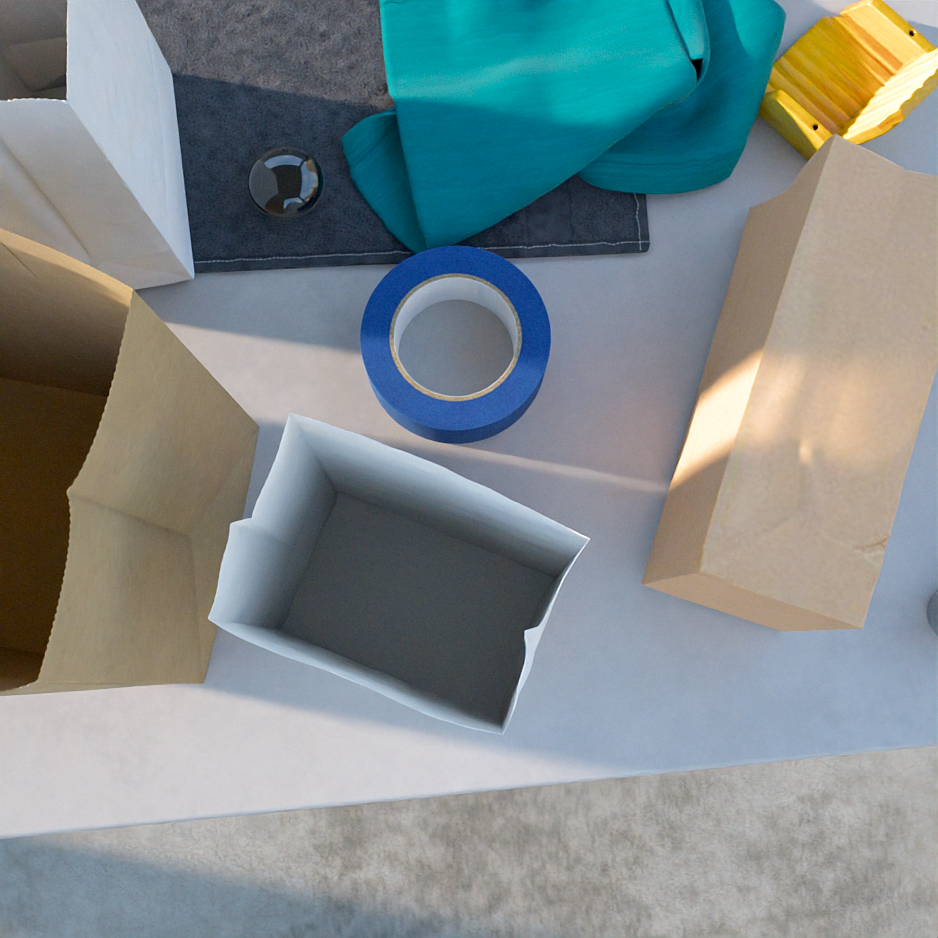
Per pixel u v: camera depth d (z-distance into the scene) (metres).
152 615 0.653
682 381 0.841
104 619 0.565
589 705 0.804
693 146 0.848
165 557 0.666
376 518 0.824
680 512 0.761
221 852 1.517
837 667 0.808
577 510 0.826
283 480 0.603
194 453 0.680
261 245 0.854
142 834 1.521
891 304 0.710
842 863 1.515
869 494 0.691
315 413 0.837
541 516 0.562
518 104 0.837
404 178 0.857
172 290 0.852
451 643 0.810
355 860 1.516
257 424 0.836
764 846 1.518
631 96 0.824
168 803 0.793
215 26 0.882
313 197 0.828
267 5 0.885
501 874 1.513
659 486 0.828
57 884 1.511
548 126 0.836
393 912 1.505
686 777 1.533
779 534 0.686
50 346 0.743
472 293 0.831
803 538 0.687
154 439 0.594
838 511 0.690
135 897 1.508
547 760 0.798
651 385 0.840
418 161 0.837
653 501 0.827
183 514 0.692
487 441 0.834
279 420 0.836
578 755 0.798
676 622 0.813
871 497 0.691
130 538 0.594
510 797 1.529
